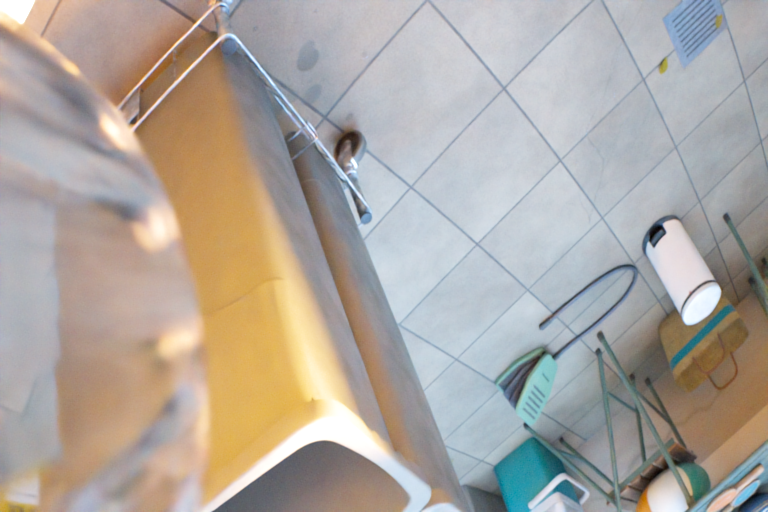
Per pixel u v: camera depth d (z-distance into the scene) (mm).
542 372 2454
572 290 2270
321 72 1341
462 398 2526
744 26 1569
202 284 815
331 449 936
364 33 1303
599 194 1944
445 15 1331
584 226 2035
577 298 2289
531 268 2101
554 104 1622
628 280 2348
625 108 1705
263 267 777
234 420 710
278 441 647
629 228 2120
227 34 976
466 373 2411
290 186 971
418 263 1903
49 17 990
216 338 762
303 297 790
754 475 2075
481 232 1898
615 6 1429
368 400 829
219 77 973
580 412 2990
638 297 2458
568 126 1696
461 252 1932
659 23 1501
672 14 1481
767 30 1598
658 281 2426
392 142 1553
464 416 2629
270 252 789
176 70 1044
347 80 1379
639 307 2514
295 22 1228
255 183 851
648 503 2420
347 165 1440
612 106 1686
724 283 2629
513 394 2460
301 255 855
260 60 1264
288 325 732
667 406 2995
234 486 668
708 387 2869
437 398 2463
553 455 3109
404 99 1470
